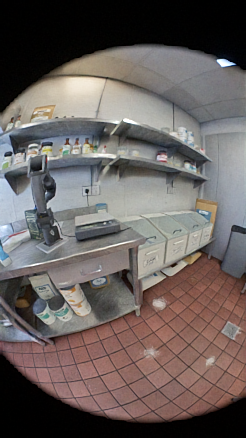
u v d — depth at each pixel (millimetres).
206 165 1677
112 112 689
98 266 514
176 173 1275
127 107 729
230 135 1075
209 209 1620
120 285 1047
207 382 229
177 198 1681
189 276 1511
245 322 668
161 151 1084
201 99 711
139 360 504
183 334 732
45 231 394
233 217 1532
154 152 1177
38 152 443
